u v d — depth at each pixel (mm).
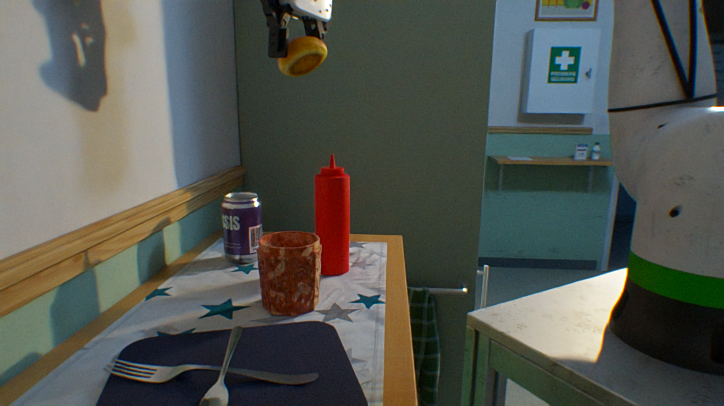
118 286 650
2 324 454
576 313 588
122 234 634
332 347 515
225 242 790
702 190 441
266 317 600
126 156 662
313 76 1110
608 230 3585
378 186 1160
